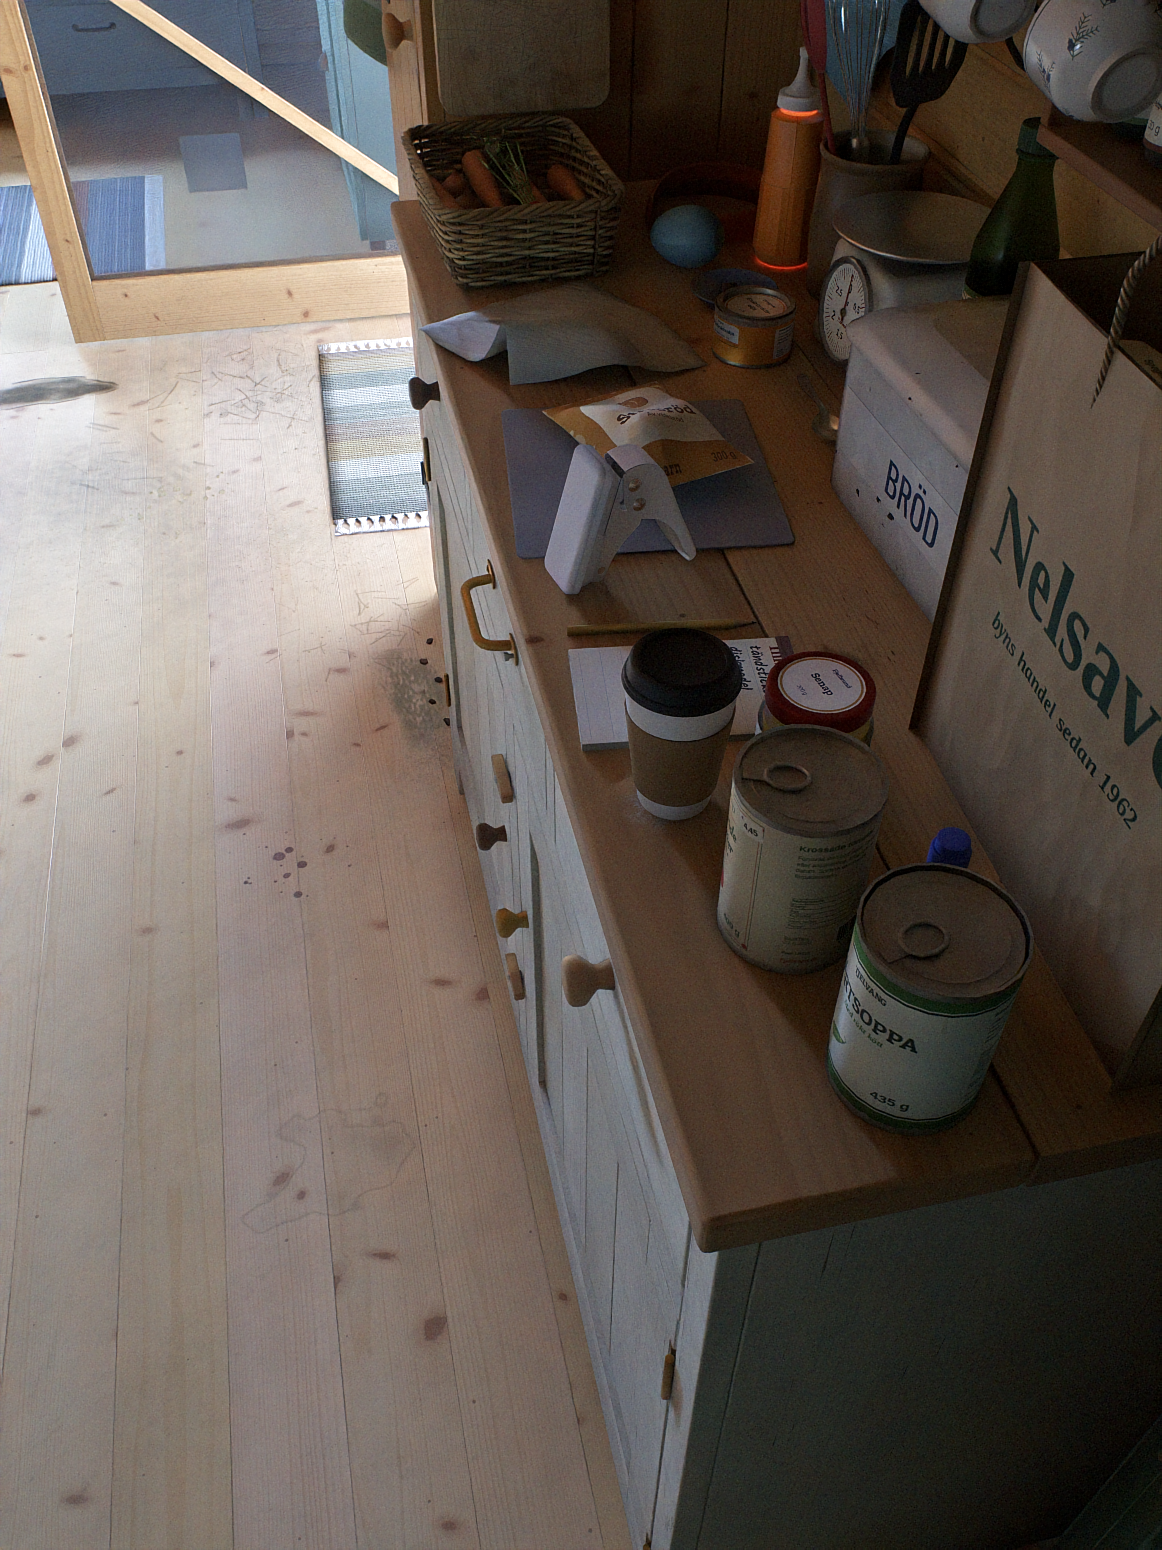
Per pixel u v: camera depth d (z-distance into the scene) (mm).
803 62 1224
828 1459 898
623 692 846
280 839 1962
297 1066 1676
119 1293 1461
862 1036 595
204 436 2815
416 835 1969
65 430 2831
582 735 816
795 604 926
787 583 944
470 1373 1400
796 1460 884
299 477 2698
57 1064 1676
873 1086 608
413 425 2854
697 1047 658
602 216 1260
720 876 740
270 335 3162
